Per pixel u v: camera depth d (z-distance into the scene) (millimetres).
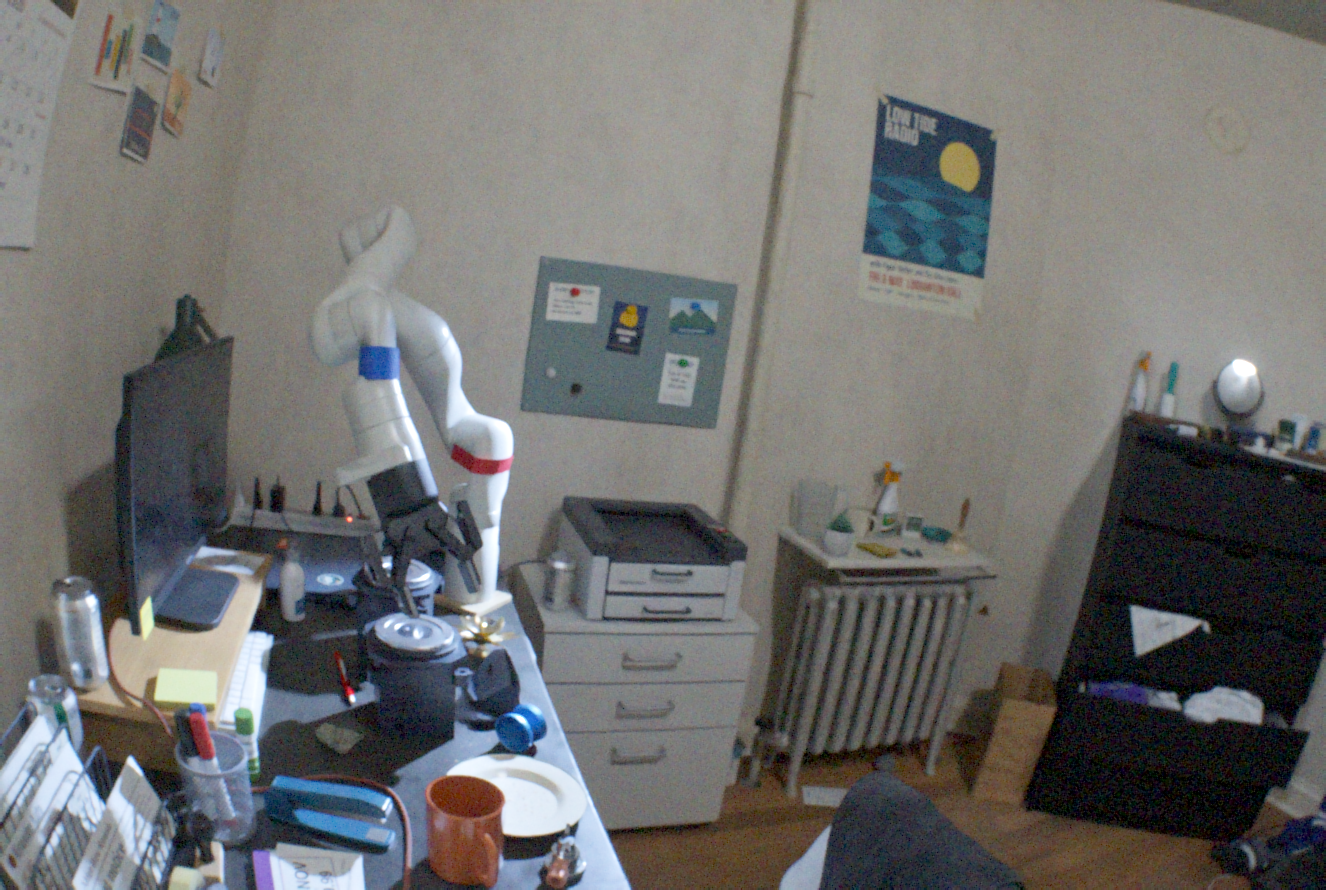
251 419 1795
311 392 1838
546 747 1011
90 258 838
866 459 2388
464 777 757
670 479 2191
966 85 2288
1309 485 1760
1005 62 2324
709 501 2241
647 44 1954
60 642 657
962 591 2289
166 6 879
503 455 1406
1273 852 1662
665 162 2031
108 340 958
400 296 1209
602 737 1797
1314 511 1711
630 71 1955
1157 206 2312
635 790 1854
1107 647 2001
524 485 2062
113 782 660
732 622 1874
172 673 774
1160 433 1927
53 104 613
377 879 673
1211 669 1860
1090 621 2080
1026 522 2585
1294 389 2135
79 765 582
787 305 2214
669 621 1827
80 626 667
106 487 991
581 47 1901
